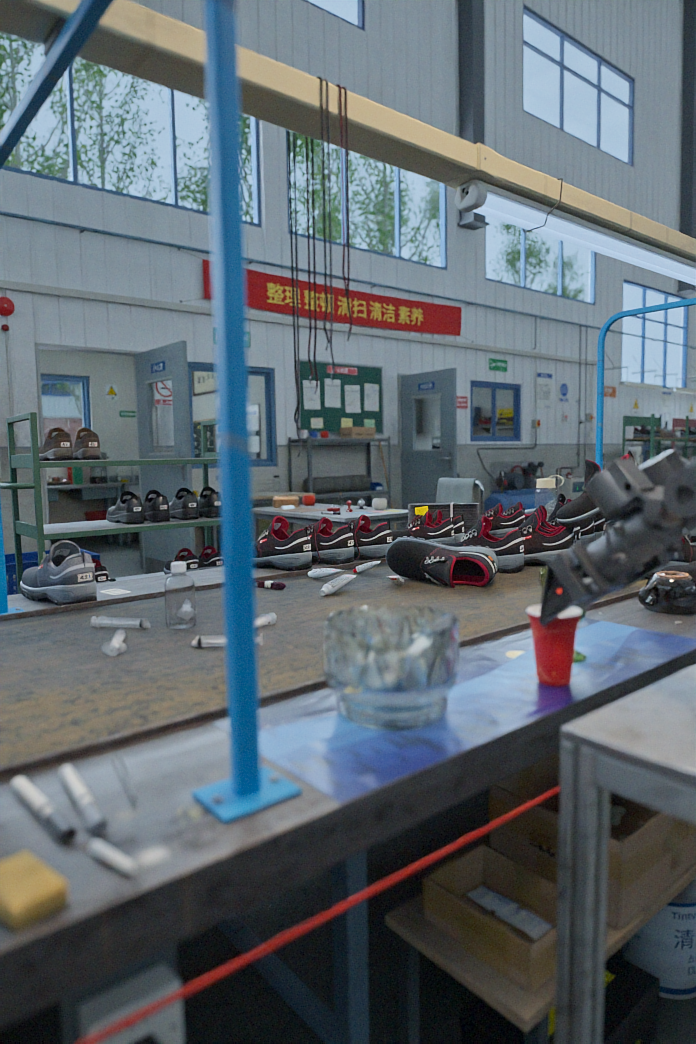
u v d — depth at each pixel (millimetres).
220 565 3387
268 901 1658
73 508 8734
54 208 5377
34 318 5342
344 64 7099
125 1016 586
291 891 1696
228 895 593
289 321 6811
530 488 8883
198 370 6314
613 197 10541
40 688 1029
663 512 887
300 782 718
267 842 616
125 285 5796
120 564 7087
